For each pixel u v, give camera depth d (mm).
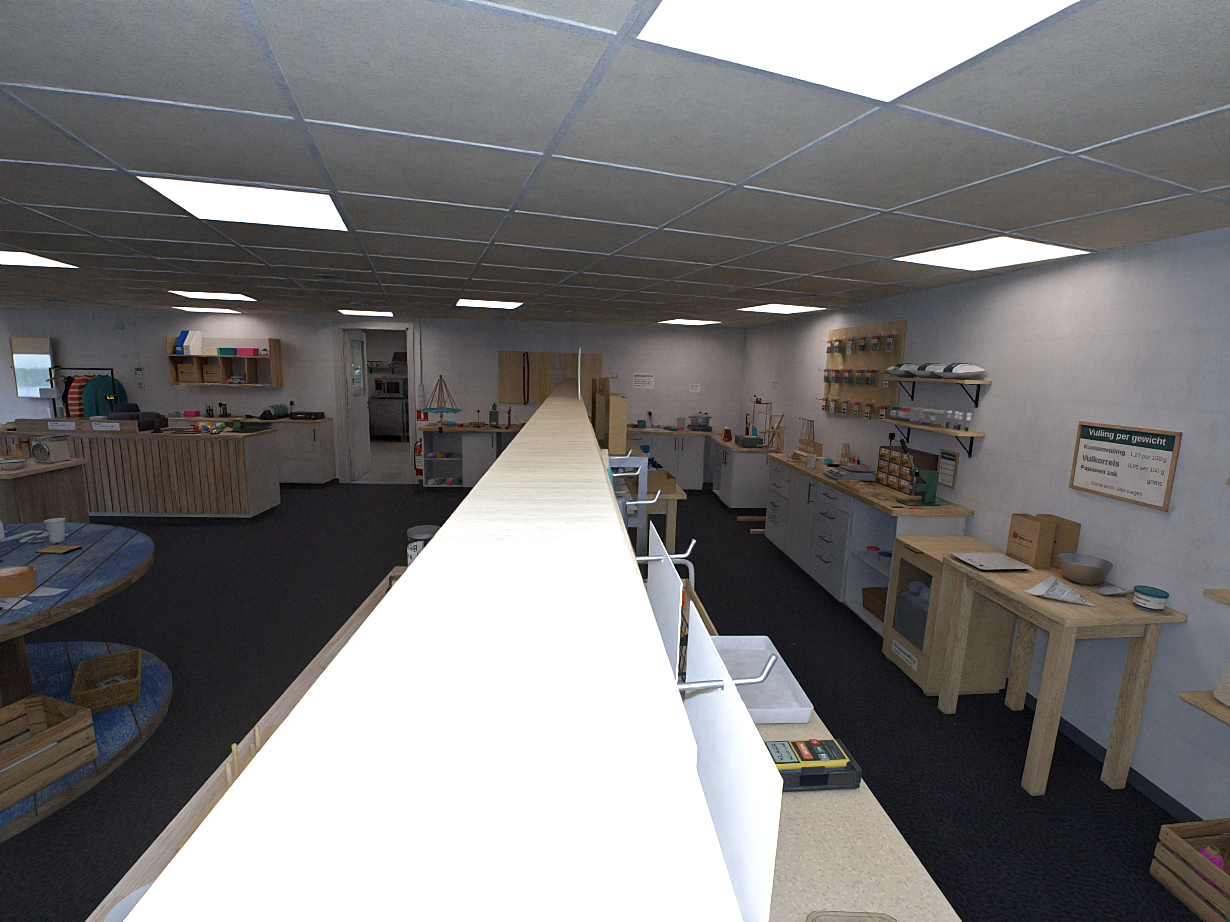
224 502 5476
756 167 1610
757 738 295
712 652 392
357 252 3030
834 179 1684
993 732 2604
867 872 846
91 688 2609
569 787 120
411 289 4534
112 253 3129
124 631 3303
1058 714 2138
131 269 3700
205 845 101
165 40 1002
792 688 1330
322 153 1577
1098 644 2437
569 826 109
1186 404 2085
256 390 7304
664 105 1245
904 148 1428
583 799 117
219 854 99
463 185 1850
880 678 3069
